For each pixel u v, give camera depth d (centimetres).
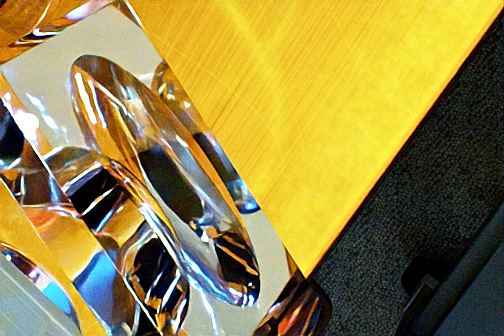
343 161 23.8
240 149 24.5
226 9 23.9
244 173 24.6
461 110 96.1
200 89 24.5
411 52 22.7
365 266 102.3
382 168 23.6
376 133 23.4
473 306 77.2
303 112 23.8
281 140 24.1
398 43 22.8
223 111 24.4
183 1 24.1
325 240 24.4
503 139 95.5
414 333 80.6
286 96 23.9
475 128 96.0
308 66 23.5
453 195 98.0
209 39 24.1
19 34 23.3
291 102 23.8
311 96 23.7
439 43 22.5
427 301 80.8
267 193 24.5
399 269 101.3
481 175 96.8
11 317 7.2
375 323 103.3
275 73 23.8
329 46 23.3
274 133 24.1
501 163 96.0
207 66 24.3
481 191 97.1
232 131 24.5
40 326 7.9
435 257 99.9
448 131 96.9
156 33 24.5
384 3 22.7
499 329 76.9
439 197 98.5
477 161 96.6
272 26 23.6
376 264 101.9
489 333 77.2
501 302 76.4
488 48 94.1
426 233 99.7
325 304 84.0
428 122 97.3
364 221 101.4
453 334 78.1
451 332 78.1
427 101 22.9
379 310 102.8
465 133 96.4
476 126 96.0
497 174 96.3
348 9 23.0
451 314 77.8
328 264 103.5
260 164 24.4
